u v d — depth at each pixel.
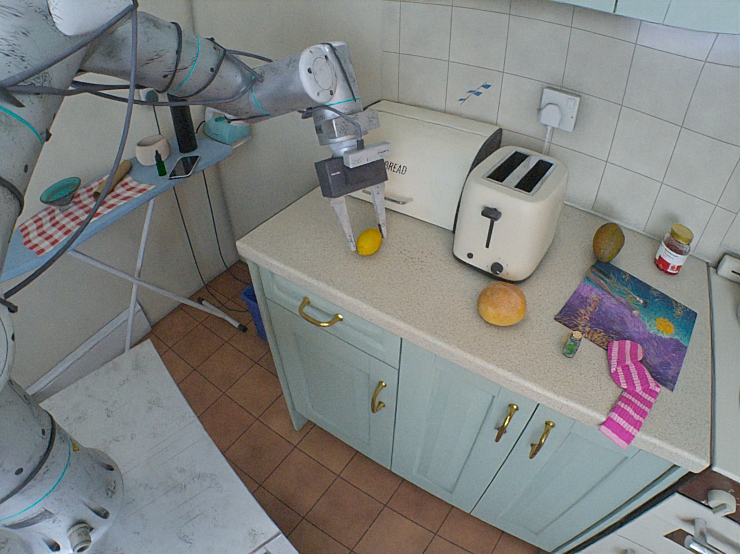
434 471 1.077
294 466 1.399
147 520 0.454
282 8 1.188
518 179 0.747
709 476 0.502
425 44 1.010
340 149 0.774
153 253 1.768
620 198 0.938
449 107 1.084
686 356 0.644
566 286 0.796
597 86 0.822
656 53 0.696
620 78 0.777
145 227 1.445
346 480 1.363
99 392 0.606
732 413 0.550
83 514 0.411
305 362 1.142
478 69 0.972
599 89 0.823
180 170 1.286
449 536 1.199
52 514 0.375
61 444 0.392
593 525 0.803
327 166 0.759
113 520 0.445
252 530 0.461
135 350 0.682
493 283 0.733
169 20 1.350
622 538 0.717
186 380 1.668
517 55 0.893
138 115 1.436
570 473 0.744
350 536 1.205
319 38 1.188
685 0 0.435
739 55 0.612
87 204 1.163
